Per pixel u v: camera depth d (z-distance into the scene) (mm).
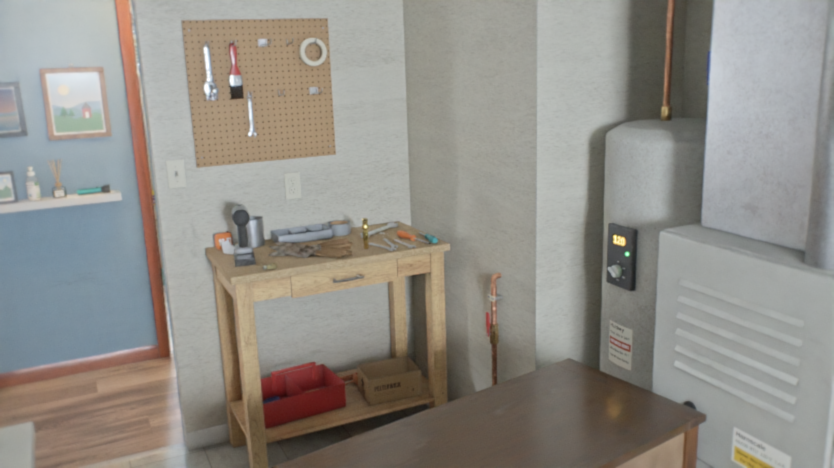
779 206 1774
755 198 1833
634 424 1825
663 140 2217
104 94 3933
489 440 1774
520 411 1909
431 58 3159
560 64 2527
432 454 1721
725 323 1814
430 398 3245
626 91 2670
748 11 1779
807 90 1668
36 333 4043
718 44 1871
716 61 1884
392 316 3569
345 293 3502
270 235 3289
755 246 1789
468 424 1852
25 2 3713
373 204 3473
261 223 3146
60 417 3667
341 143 3345
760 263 1698
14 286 3950
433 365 3219
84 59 3877
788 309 1647
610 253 2422
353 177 3403
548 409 1915
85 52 3873
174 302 3166
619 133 2369
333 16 3214
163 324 4314
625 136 2324
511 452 1718
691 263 1888
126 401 3814
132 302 4228
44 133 3866
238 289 2771
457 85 2989
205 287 3210
